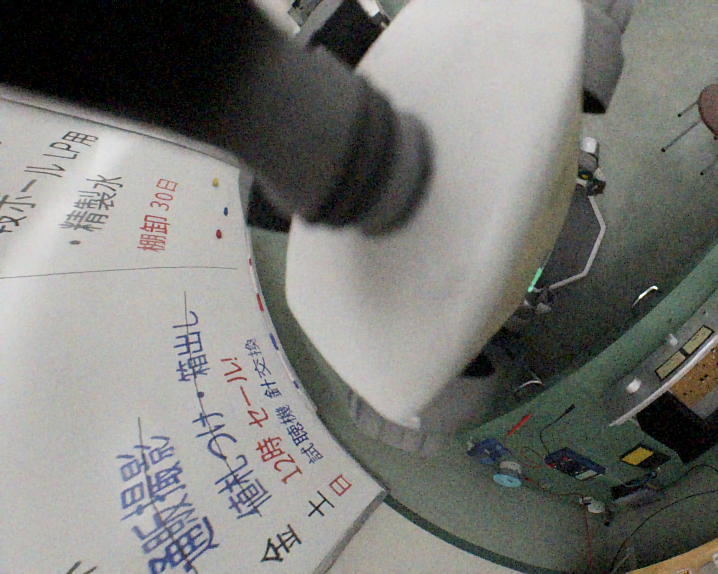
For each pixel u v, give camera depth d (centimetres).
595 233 104.2
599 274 125.6
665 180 135.7
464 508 15.9
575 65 12.2
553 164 12.8
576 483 39.2
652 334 50.2
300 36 8.1
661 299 52.5
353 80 5.8
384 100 7.7
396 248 9.7
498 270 10.3
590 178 79.1
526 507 27.6
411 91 11.3
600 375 48.2
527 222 11.7
